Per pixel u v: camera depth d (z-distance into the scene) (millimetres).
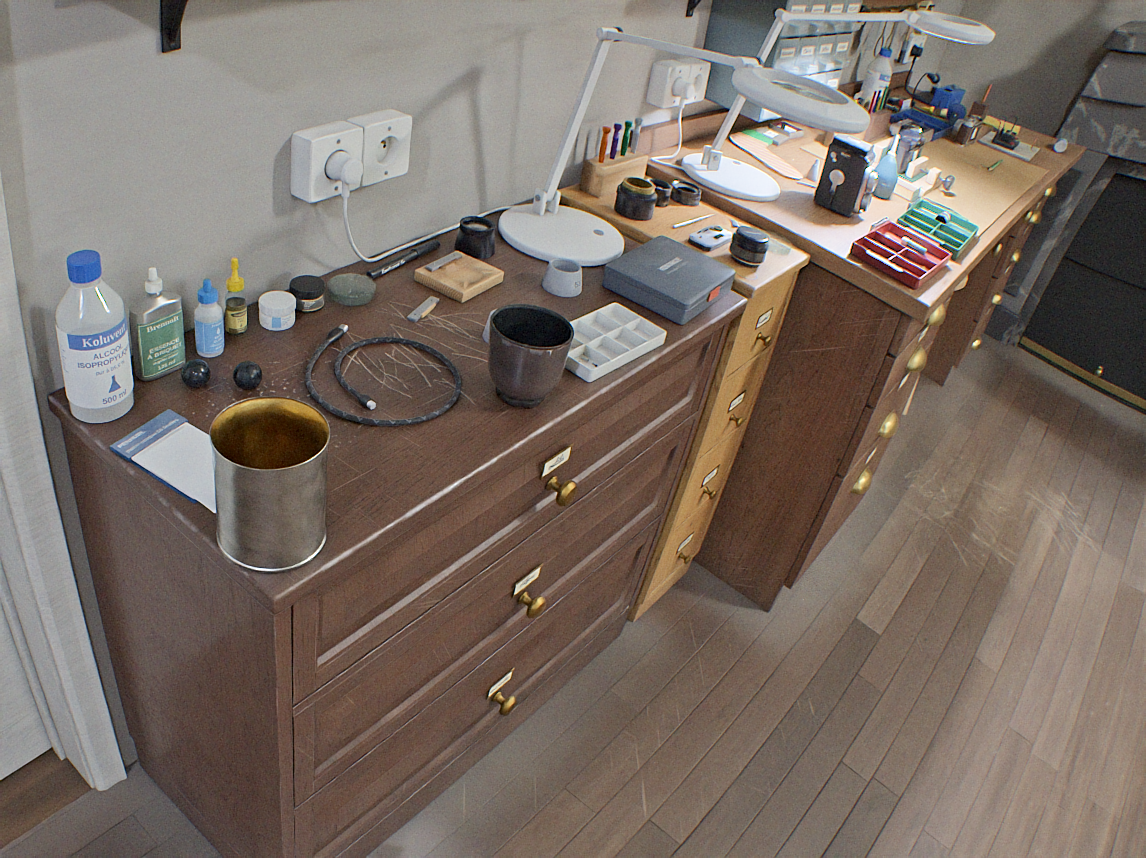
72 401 936
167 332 980
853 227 1446
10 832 1396
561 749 1582
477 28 1120
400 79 1086
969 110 2408
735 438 1621
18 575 1134
